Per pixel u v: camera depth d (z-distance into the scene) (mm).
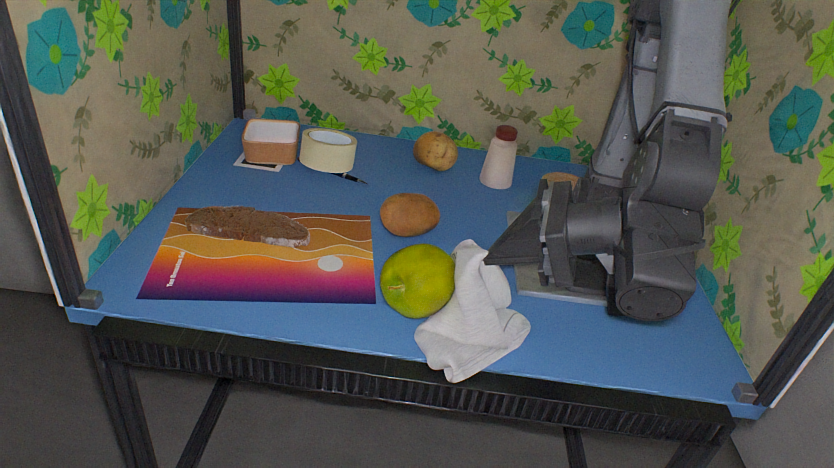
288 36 1044
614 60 1022
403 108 1107
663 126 478
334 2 1003
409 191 967
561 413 636
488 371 649
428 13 1001
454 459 1384
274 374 637
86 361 1493
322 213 876
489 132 1121
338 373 627
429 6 994
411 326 690
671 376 672
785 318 641
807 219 628
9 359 1466
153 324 645
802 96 666
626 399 637
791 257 646
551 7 979
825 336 580
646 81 652
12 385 1401
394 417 1467
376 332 674
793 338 601
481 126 1115
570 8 977
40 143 539
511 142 972
